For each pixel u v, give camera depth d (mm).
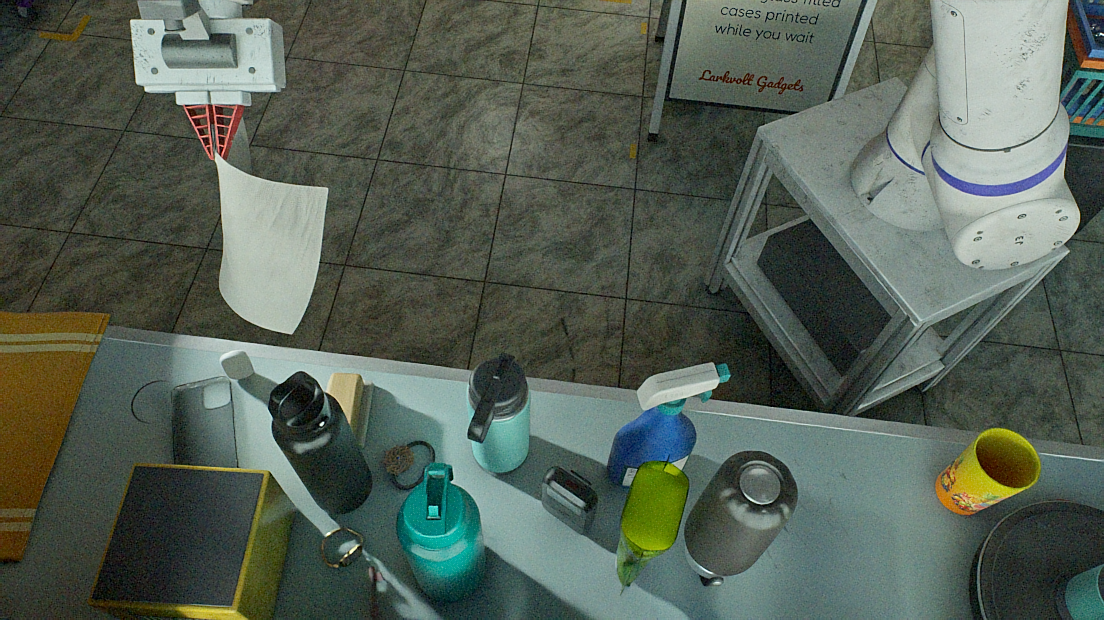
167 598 856
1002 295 1471
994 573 993
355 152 2097
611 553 1035
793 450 1118
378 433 1109
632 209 2031
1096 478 1112
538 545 1038
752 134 2180
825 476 1100
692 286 1917
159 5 642
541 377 1778
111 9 2348
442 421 1122
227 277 871
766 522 779
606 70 2289
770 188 2083
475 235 1972
